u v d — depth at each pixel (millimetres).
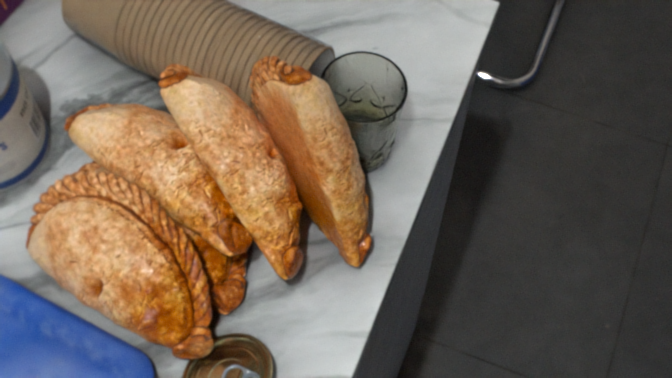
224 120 759
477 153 1959
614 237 1873
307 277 842
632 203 1910
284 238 783
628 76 2060
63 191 805
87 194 801
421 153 906
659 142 1981
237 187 766
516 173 1938
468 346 1759
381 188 887
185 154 799
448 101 936
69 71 944
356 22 980
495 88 2038
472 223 1882
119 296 766
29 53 953
